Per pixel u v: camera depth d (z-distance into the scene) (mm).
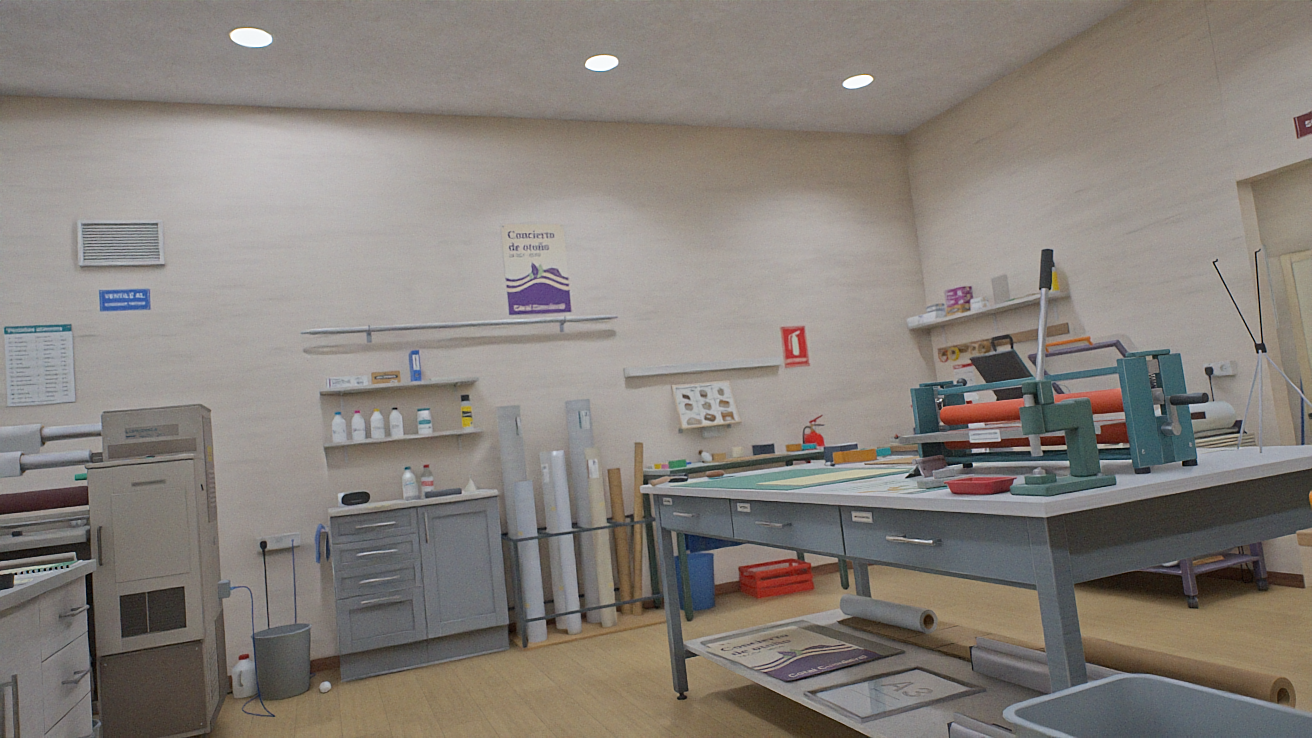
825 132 6457
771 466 5932
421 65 4670
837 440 6161
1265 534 1913
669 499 3453
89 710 2725
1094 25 5079
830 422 6158
